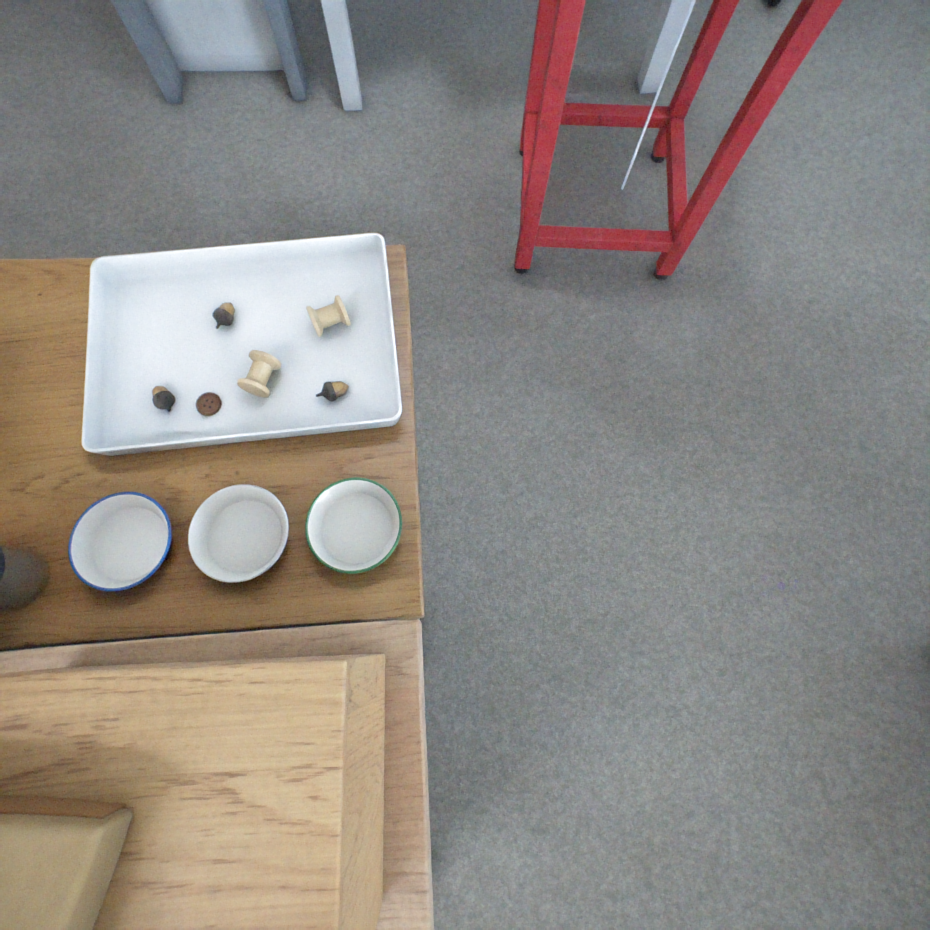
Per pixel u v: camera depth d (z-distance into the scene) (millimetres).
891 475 1350
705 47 1303
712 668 1237
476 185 1576
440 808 1168
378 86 1667
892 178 1566
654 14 1727
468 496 1340
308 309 598
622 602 1274
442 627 1261
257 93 1661
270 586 556
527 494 1341
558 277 1498
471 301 1480
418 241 1529
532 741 1199
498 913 1121
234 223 1545
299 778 257
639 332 1453
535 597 1277
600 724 1208
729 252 1514
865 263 1501
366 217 1550
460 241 1529
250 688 267
